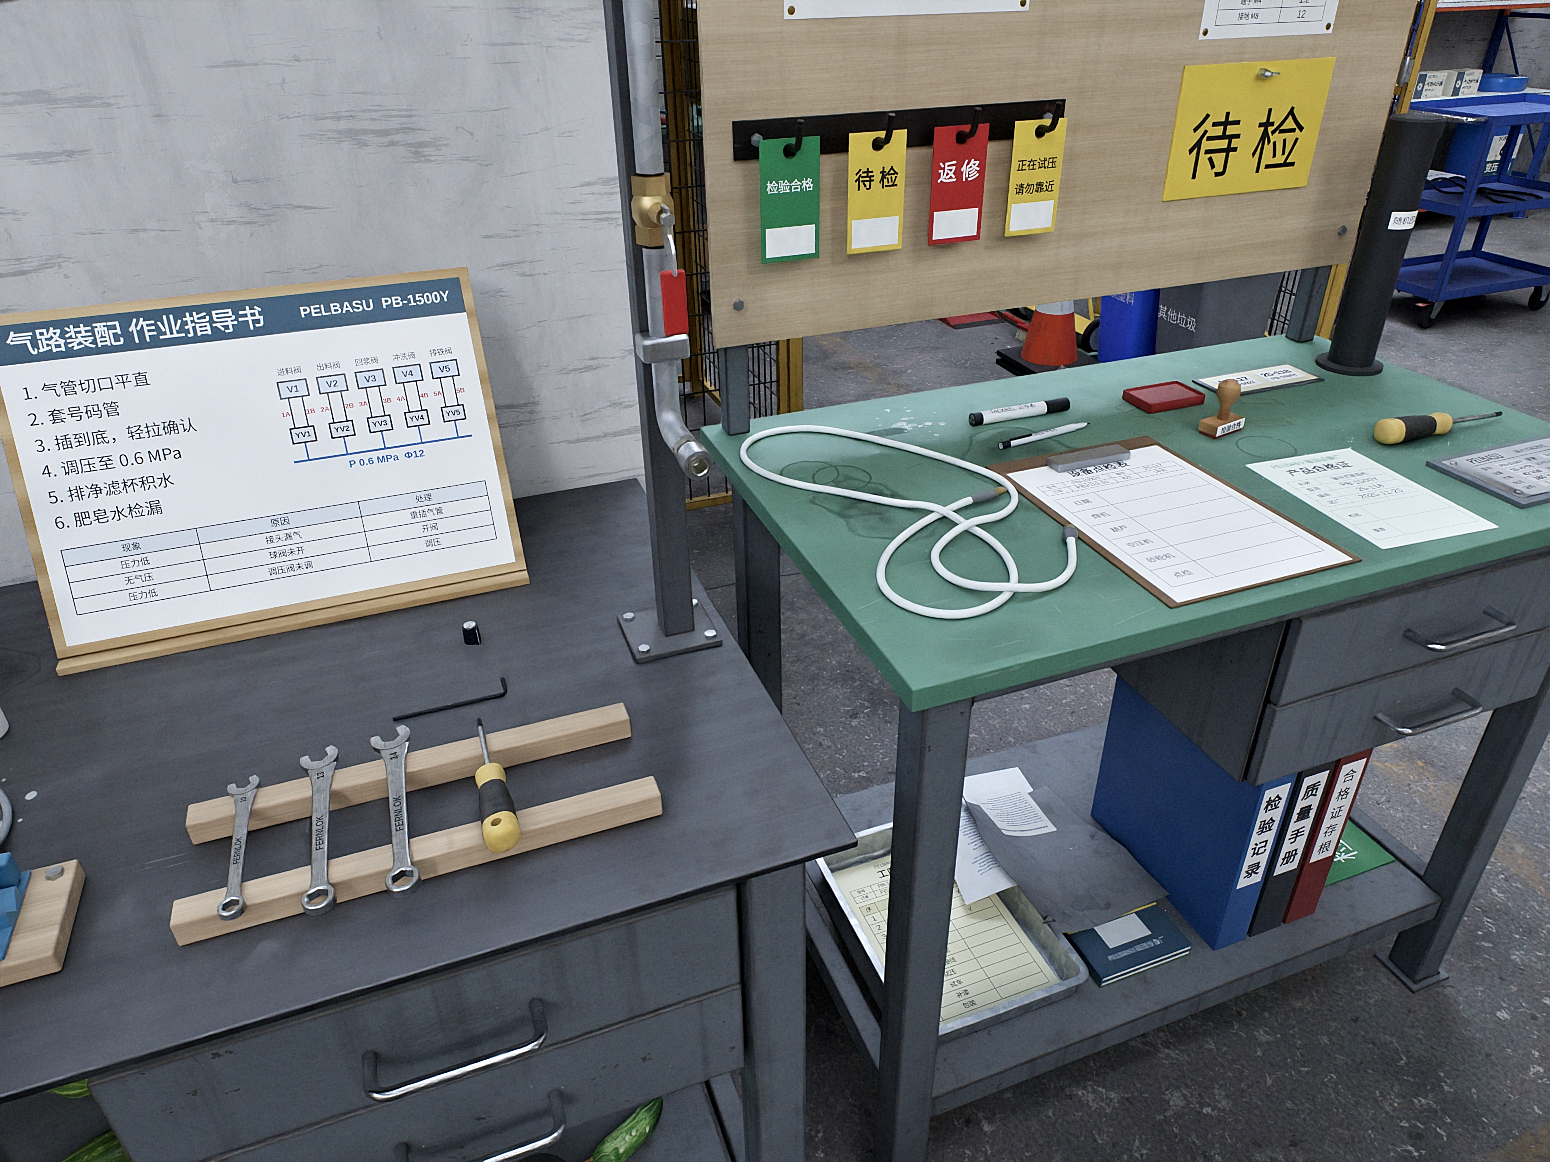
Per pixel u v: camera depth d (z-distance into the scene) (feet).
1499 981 5.229
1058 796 5.574
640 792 2.614
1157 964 4.636
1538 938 5.451
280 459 3.375
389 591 3.509
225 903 2.301
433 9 3.346
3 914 2.262
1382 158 4.454
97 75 3.120
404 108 3.449
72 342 3.171
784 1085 3.121
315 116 3.369
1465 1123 4.603
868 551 3.461
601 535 3.923
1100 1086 4.776
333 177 3.470
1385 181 4.453
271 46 3.239
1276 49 4.317
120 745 2.908
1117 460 4.002
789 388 9.104
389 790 2.616
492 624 3.410
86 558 3.220
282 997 2.193
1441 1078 4.787
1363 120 4.650
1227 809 4.423
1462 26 19.281
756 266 3.953
